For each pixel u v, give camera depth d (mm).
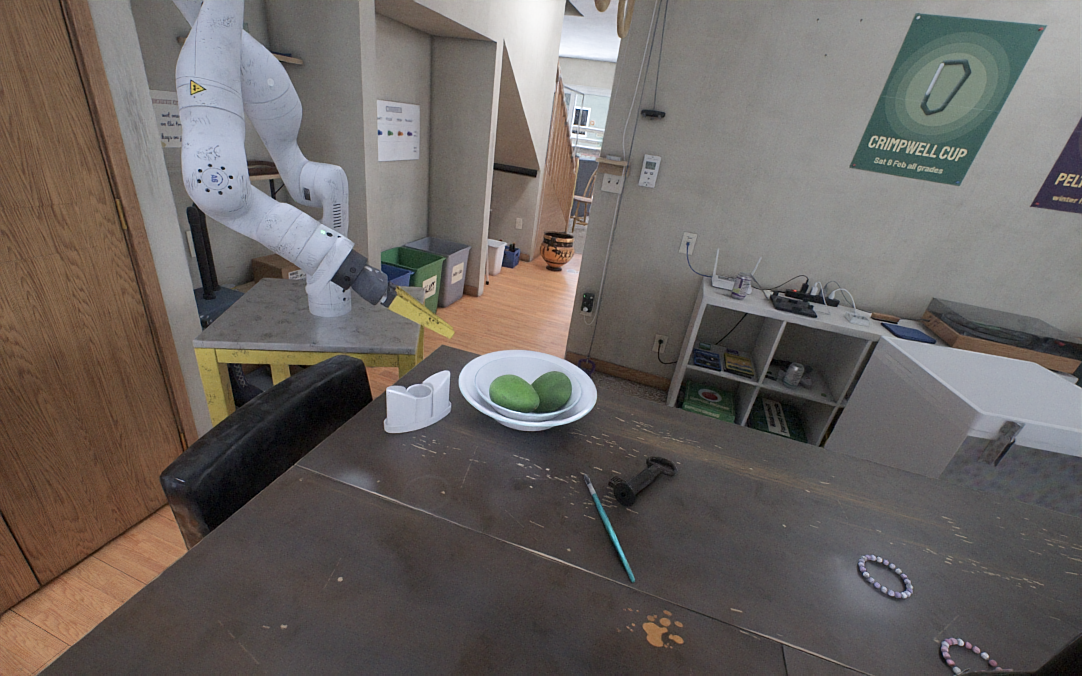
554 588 544
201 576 502
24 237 1084
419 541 578
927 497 790
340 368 839
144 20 1597
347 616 484
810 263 2298
